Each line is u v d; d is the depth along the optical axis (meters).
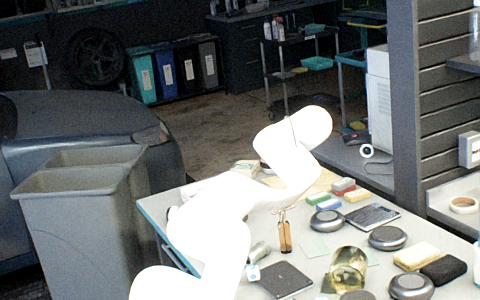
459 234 1.925
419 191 2.004
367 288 1.668
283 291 1.673
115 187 2.595
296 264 1.829
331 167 2.539
